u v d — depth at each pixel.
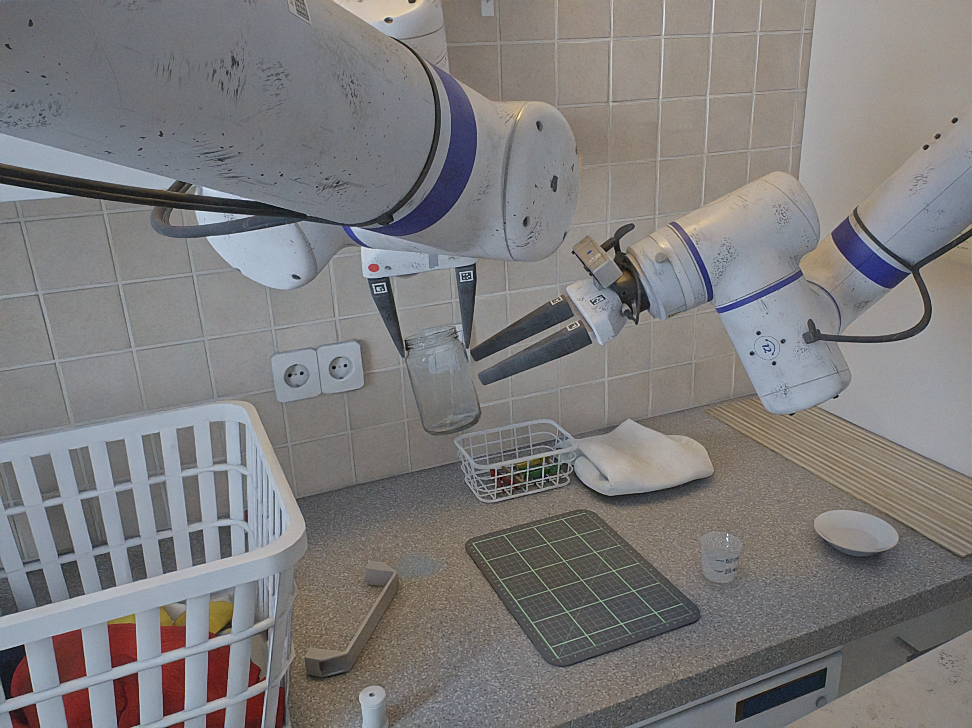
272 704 0.792
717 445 1.454
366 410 1.339
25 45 0.232
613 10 1.294
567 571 1.105
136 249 1.125
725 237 0.853
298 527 0.740
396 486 1.360
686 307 0.887
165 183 0.820
